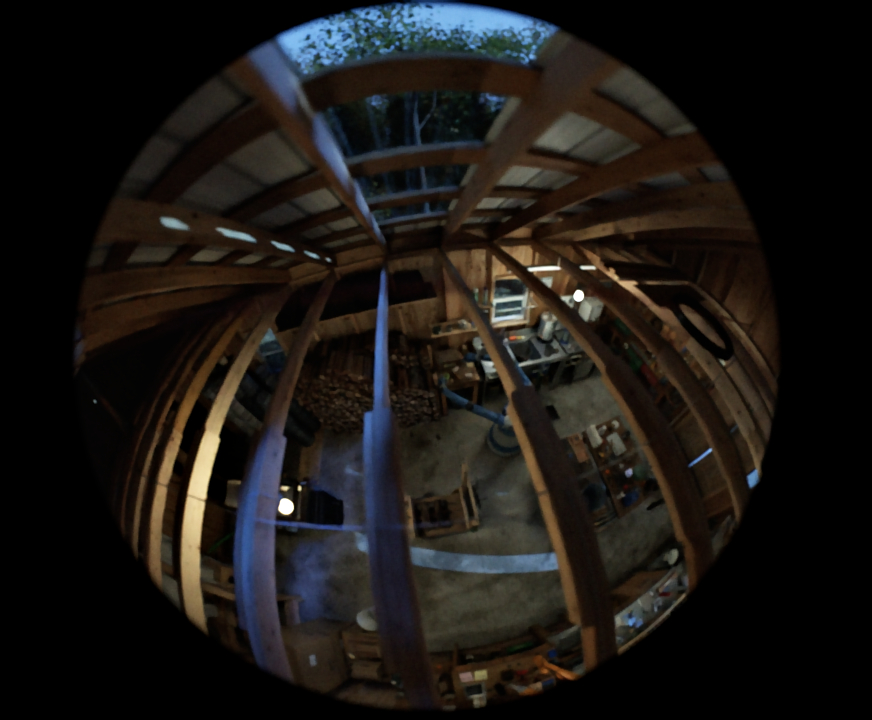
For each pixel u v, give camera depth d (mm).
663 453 559
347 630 1100
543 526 2148
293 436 3088
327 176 523
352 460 3205
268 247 1037
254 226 932
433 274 2717
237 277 1387
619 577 1183
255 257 1463
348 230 1602
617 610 581
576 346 3134
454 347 3410
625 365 913
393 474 734
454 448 3205
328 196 942
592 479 1878
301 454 3297
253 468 752
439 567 1986
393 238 2159
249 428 3471
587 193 814
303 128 268
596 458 2014
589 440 2198
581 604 276
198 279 944
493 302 3091
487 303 3024
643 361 2687
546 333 3114
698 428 1743
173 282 716
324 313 2448
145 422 1069
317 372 2622
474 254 2588
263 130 281
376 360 1166
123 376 1011
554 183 1025
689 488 367
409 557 579
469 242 2431
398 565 497
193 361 1721
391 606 389
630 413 808
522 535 2130
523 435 832
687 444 1945
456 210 1398
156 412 1047
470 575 1857
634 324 1243
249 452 799
